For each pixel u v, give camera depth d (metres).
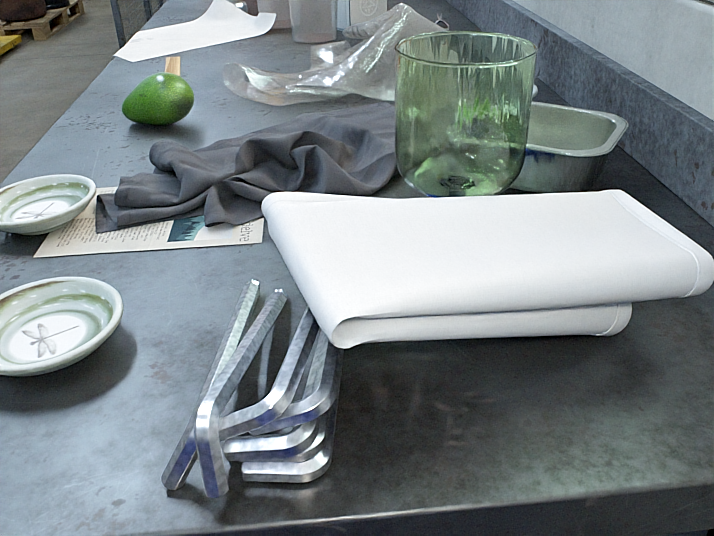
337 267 0.317
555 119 0.639
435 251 0.343
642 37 0.658
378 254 0.334
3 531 0.295
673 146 0.571
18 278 0.482
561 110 0.633
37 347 0.397
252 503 0.306
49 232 0.542
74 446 0.339
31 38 5.464
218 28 1.219
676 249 0.367
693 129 0.538
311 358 0.396
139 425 0.351
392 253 0.336
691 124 0.541
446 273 0.316
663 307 0.431
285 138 0.585
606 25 0.734
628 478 0.312
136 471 0.324
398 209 0.369
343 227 0.352
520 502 0.304
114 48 5.034
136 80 0.932
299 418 0.297
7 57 4.907
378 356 0.396
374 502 0.305
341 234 0.346
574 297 0.335
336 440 0.339
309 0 1.454
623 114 0.657
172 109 0.730
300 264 0.324
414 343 0.406
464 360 0.391
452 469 0.320
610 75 0.679
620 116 0.664
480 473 0.318
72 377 0.385
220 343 0.410
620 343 0.400
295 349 0.319
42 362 0.361
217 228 0.539
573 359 0.389
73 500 0.309
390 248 0.341
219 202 0.544
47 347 0.397
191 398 0.368
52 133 0.751
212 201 0.537
